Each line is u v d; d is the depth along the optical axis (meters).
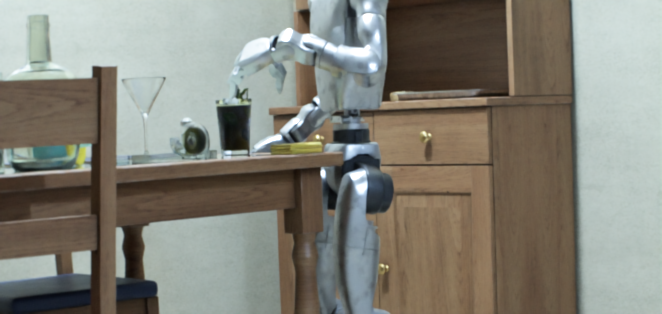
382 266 4.794
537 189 4.668
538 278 4.683
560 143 4.745
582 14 4.734
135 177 3.118
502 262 4.557
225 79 5.416
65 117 2.703
